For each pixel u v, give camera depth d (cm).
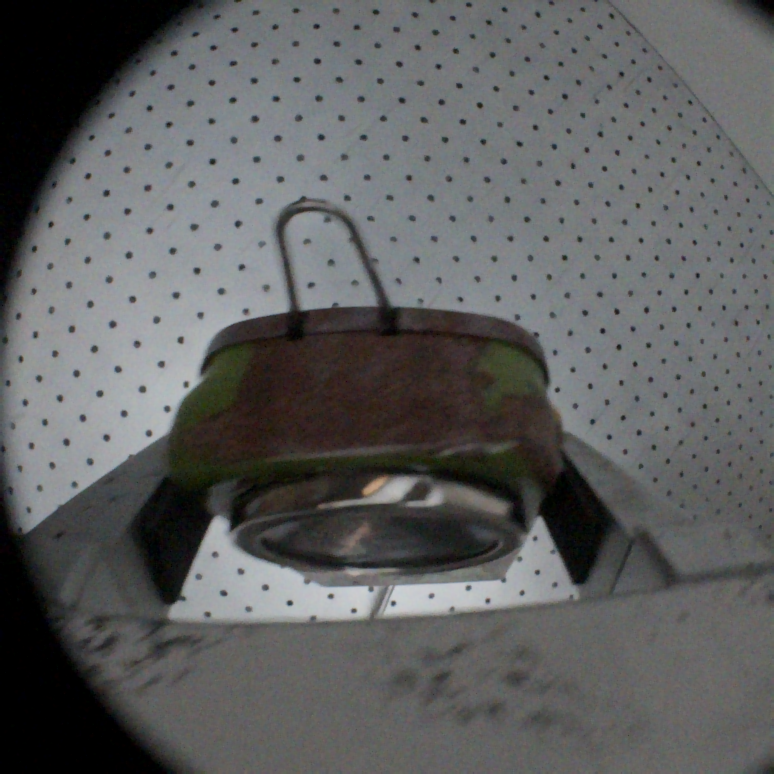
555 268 39.4
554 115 38.4
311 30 32.2
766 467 48.4
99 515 5.5
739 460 47.1
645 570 6.1
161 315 31.0
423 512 5.9
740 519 47.8
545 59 37.8
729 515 47.2
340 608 36.2
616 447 42.4
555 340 39.9
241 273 32.4
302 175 33.1
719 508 46.7
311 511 5.5
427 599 38.2
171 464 5.8
